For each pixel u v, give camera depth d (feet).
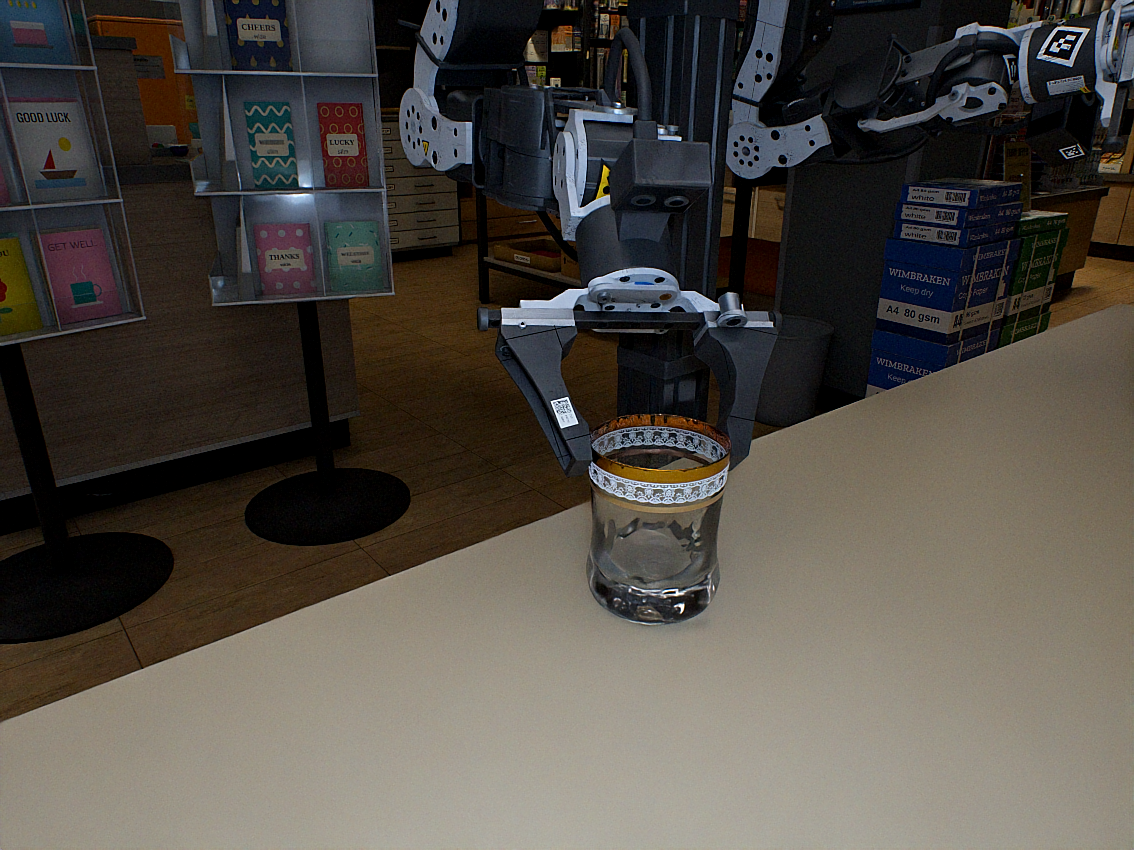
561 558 1.616
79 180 4.871
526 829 1.017
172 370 6.838
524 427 8.675
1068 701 1.244
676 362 2.305
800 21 2.388
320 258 5.676
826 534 1.715
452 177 2.018
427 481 7.432
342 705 1.221
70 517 6.737
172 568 6.007
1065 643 1.377
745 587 1.525
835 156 2.523
